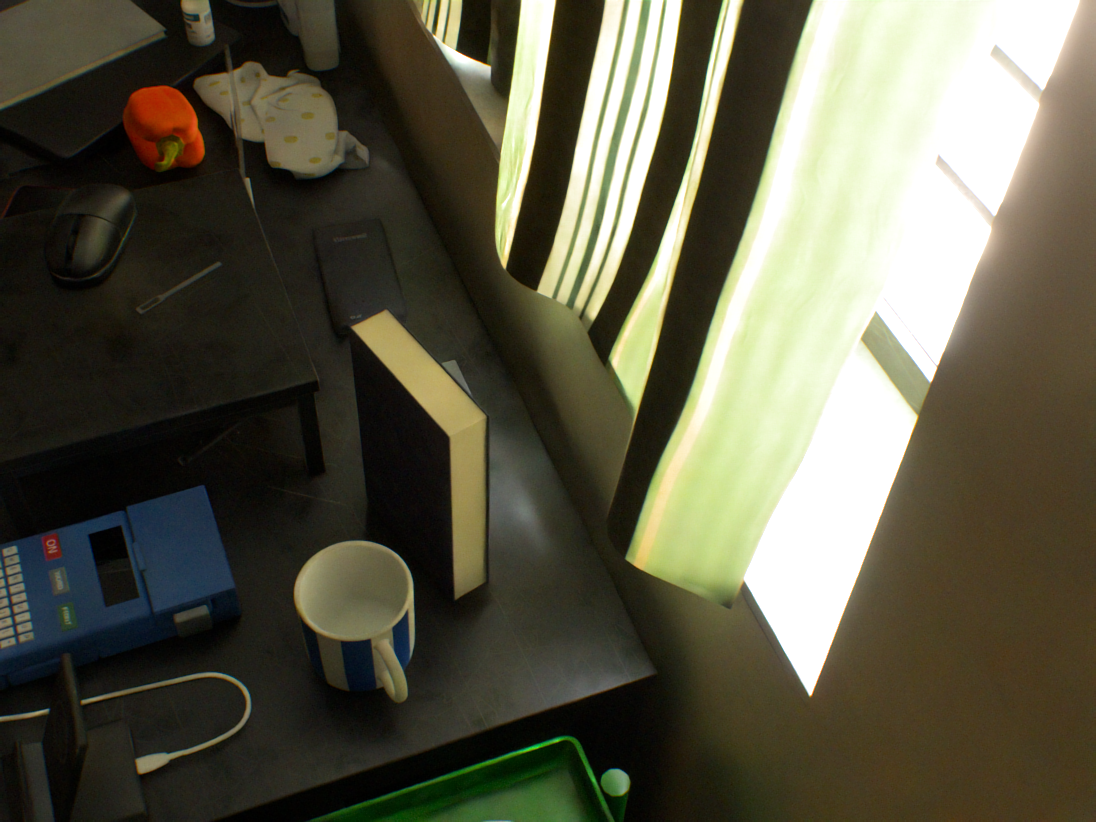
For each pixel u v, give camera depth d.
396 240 1.350
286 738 1.000
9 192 1.385
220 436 1.178
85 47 1.493
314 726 1.007
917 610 0.691
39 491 1.141
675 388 0.806
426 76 1.368
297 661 1.041
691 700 1.081
